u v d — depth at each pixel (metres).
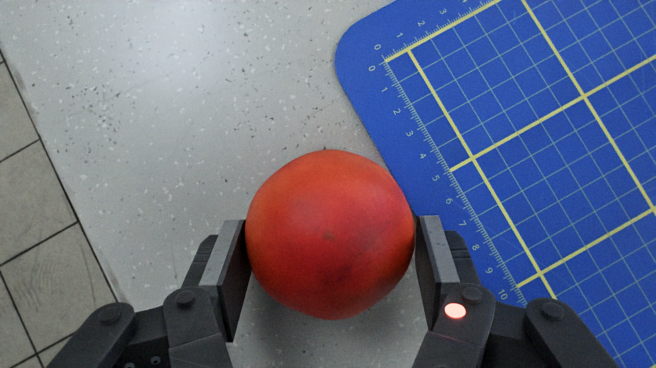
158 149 0.194
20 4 0.204
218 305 0.134
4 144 1.041
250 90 0.195
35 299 1.004
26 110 1.046
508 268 0.180
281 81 0.194
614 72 0.185
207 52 0.197
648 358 0.174
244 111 0.194
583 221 0.180
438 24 0.191
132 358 0.122
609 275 0.178
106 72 0.199
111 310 0.121
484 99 0.187
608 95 0.184
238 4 0.198
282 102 0.193
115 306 0.125
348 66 0.191
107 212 0.193
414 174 0.185
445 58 0.189
